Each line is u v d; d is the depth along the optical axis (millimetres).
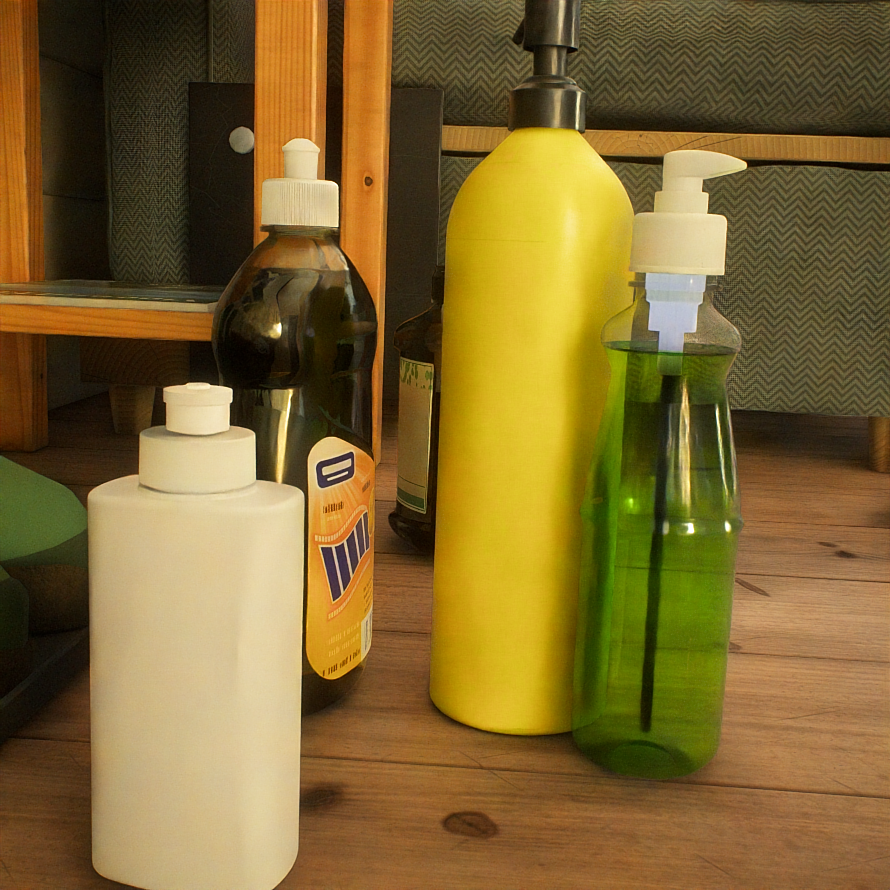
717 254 414
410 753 456
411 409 731
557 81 456
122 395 1129
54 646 543
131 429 1139
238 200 1066
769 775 449
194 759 343
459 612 476
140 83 1066
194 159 1063
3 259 1004
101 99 1383
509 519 458
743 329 1068
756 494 970
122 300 732
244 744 342
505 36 1024
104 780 353
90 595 348
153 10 1056
